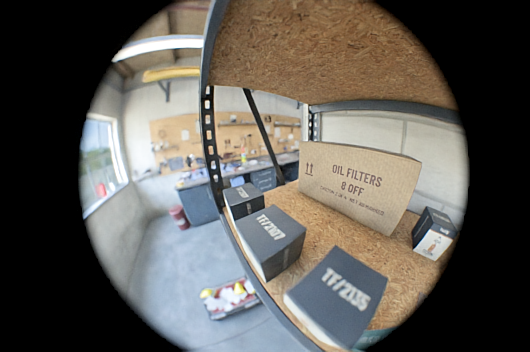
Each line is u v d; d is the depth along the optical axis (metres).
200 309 0.412
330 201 0.261
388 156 0.127
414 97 0.084
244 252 0.156
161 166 1.475
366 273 0.050
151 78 0.493
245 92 0.237
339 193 0.234
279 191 0.369
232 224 0.221
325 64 0.122
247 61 0.123
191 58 1.148
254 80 0.195
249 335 0.280
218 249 1.234
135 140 0.992
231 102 2.105
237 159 2.576
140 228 0.962
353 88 0.182
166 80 1.024
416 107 0.100
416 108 0.101
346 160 0.205
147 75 0.440
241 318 0.438
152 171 1.368
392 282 0.050
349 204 0.214
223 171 1.881
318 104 0.374
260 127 0.295
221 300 0.475
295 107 3.311
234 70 0.144
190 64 1.206
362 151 0.170
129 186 0.941
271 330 0.343
